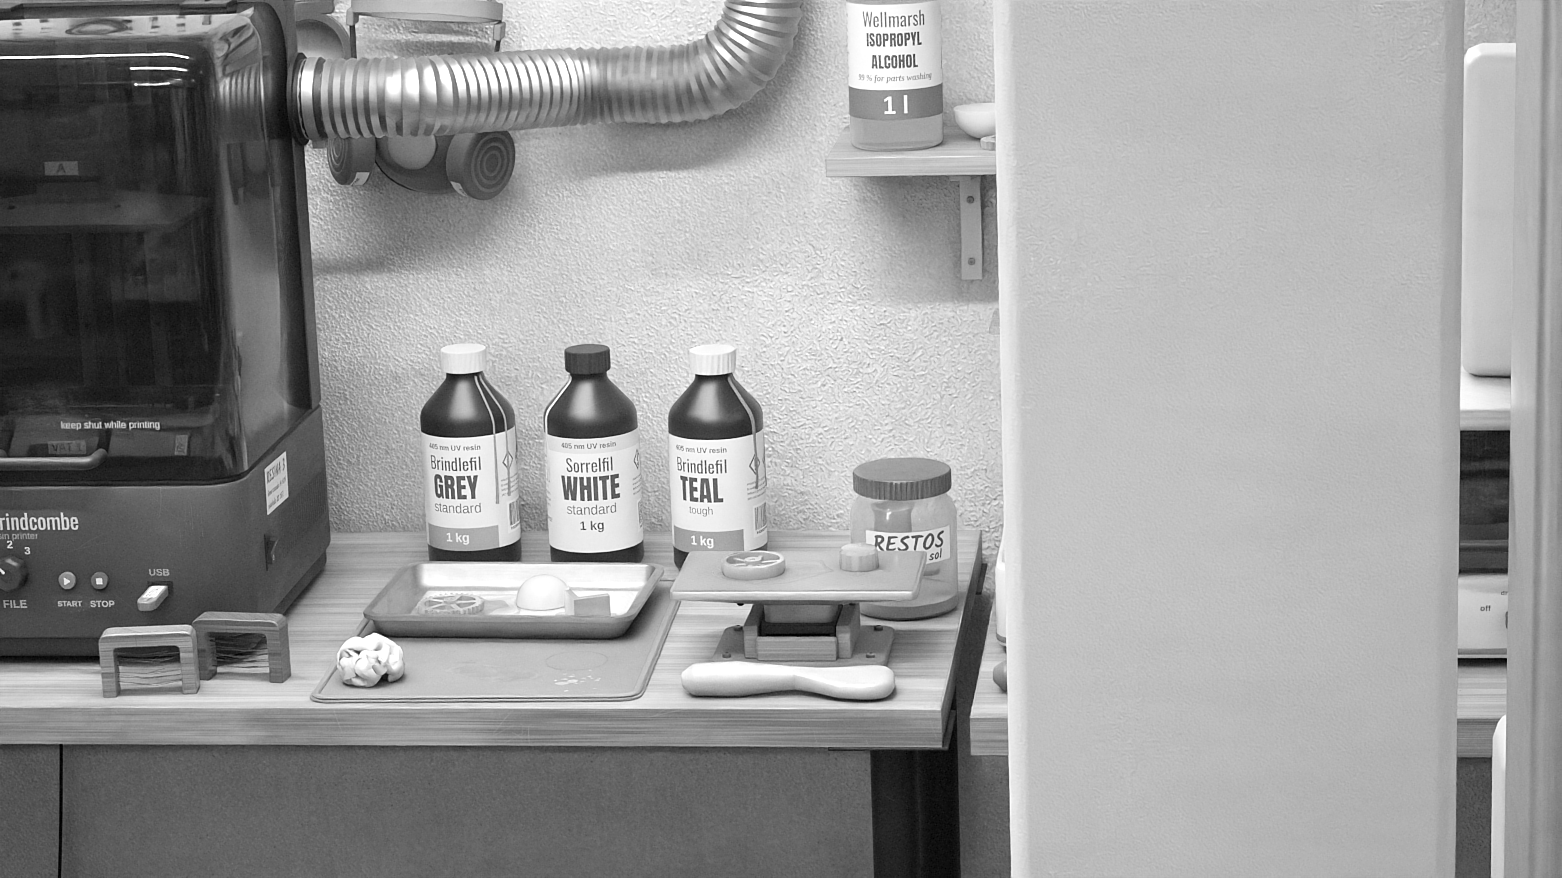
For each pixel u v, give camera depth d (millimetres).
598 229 3488
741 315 3493
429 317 3530
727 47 3333
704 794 3619
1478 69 962
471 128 3313
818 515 3533
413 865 3674
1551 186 847
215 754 3669
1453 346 465
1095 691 481
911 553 3127
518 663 3107
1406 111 458
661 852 3639
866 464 3230
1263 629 477
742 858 3631
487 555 3399
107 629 3065
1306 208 462
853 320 3481
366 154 3407
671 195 3472
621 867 3648
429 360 3540
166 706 3032
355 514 3588
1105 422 472
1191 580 476
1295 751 480
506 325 3523
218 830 3689
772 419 3515
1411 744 478
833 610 3074
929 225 3450
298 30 3447
